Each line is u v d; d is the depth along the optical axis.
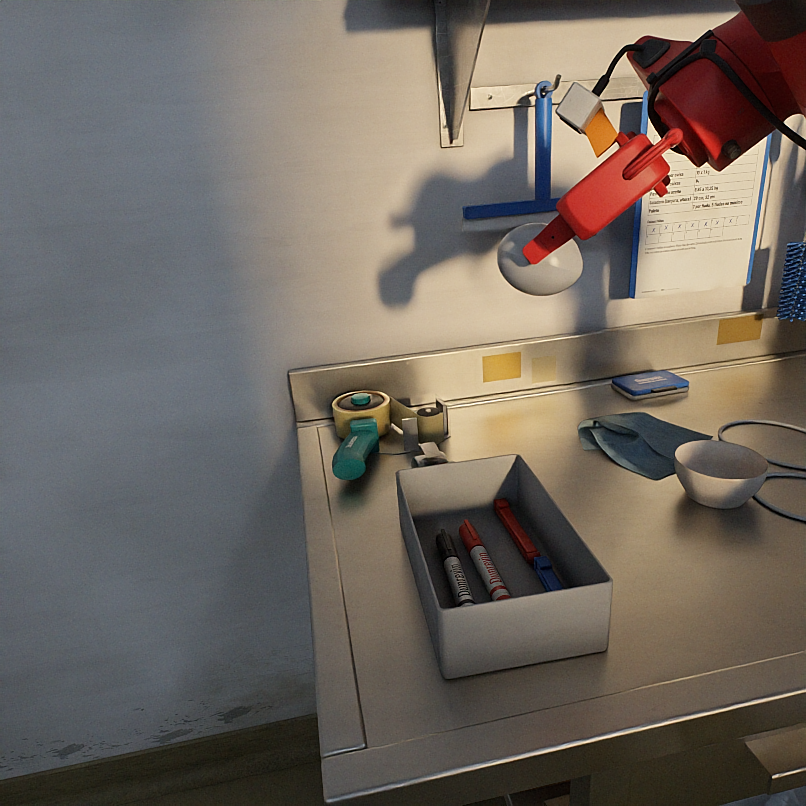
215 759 1.309
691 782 0.556
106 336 0.953
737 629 0.543
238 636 1.209
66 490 1.033
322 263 0.974
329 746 0.461
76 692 1.186
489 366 1.055
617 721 0.462
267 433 1.063
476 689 0.504
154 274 0.933
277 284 0.973
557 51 0.923
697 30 0.950
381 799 0.431
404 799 0.435
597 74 0.946
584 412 0.990
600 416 0.932
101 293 0.929
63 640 1.139
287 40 0.853
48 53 0.807
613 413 0.978
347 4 0.850
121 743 1.253
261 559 1.154
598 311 1.095
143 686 1.211
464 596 0.577
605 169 0.419
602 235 1.044
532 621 0.503
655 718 0.462
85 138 0.851
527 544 0.651
